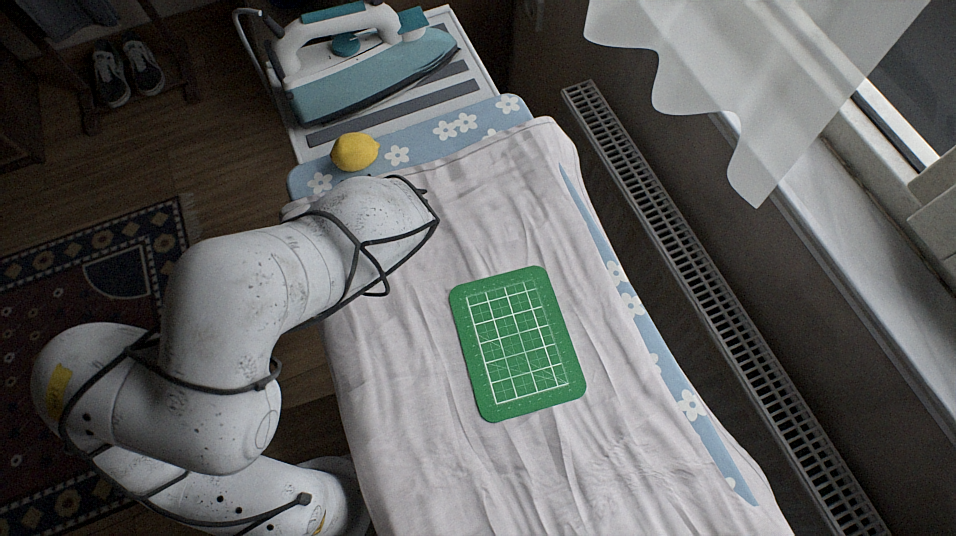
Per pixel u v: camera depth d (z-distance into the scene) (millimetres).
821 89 460
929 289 638
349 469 700
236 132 1907
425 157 787
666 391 643
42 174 1849
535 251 721
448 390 648
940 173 596
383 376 648
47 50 1778
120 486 443
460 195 758
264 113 1939
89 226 1761
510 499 598
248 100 1965
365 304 690
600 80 1110
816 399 836
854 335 712
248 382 348
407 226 482
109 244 1725
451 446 622
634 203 957
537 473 609
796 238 747
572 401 641
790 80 496
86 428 355
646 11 666
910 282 642
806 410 807
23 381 1547
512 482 605
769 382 825
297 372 1554
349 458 772
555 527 586
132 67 1889
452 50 867
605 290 694
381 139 801
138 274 1679
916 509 721
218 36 2099
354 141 736
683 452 613
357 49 781
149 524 1396
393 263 556
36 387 358
